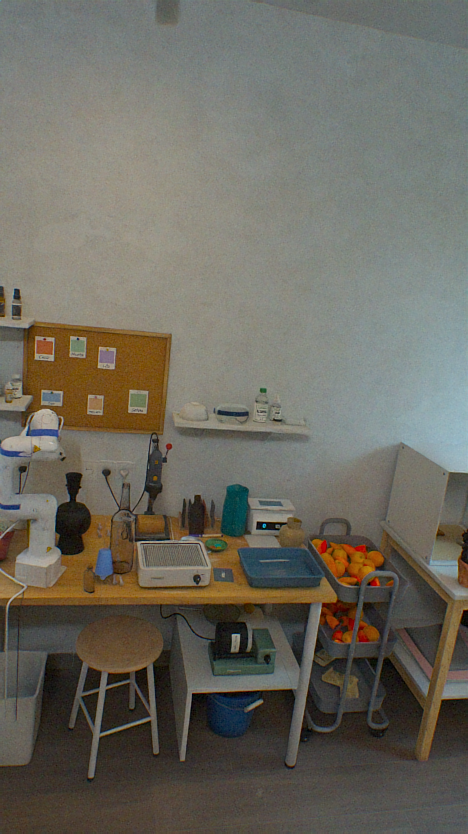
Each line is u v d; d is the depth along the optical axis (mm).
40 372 2206
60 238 2111
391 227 2341
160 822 1897
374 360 2476
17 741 2011
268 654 2168
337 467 2574
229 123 2122
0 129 1985
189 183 2148
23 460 1724
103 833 1838
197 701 2452
